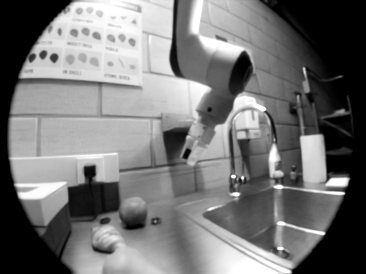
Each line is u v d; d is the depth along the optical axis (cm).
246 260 24.2
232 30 99.6
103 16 58.2
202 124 39.0
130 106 61.4
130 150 59.6
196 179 72.8
